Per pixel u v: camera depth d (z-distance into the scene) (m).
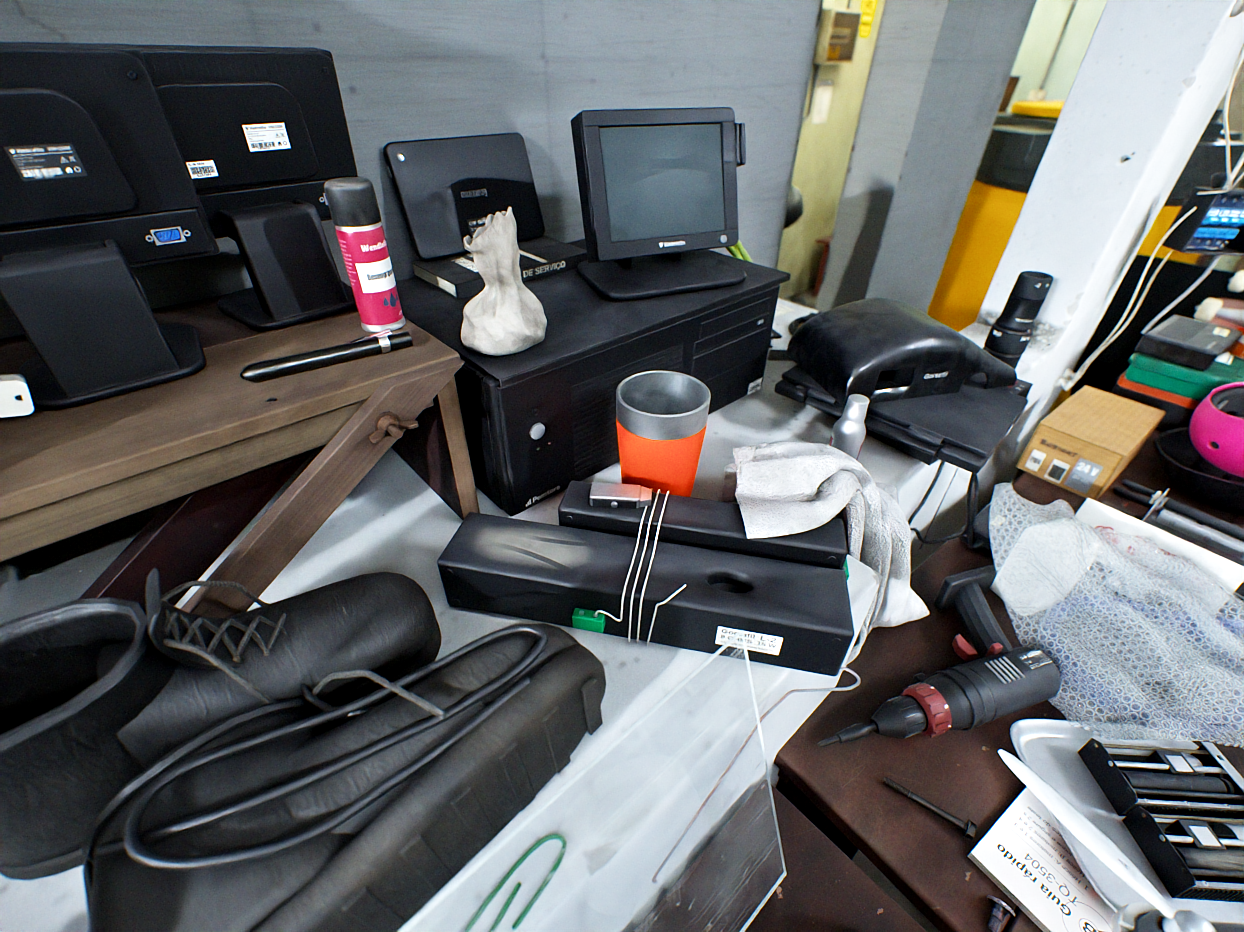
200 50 0.441
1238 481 0.972
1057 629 0.703
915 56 1.343
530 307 0.519
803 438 0.734
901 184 1.501
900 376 0.748
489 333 0.499
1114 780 0.541
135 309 0.409
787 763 0.583
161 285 0.561
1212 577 0.717
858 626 0.576
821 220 3.862
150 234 0.431
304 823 0.291
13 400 0.378
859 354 0.664
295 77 0.490
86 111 0.373
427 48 0.622
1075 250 0.912
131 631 0.352
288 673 0.362
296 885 0.268
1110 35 0.791
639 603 0.442
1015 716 0.625
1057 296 0.954
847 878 0.497
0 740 0.269
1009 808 0.539
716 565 0.466
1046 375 1.053
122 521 0.593
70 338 0.391
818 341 0.721
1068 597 0.764
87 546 0.563
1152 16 0.756
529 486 0.581
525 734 0.318
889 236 1.592
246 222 0.481
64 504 0.351
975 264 2.436
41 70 0.355
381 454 0.461
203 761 0.307
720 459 0.694
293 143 0.507
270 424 0.407
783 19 0.955
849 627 0.416
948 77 1.412
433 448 0.573
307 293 0.530
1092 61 0.814
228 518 0.447
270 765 0.314
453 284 0.624
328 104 0.517
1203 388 1.030
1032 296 0.804
